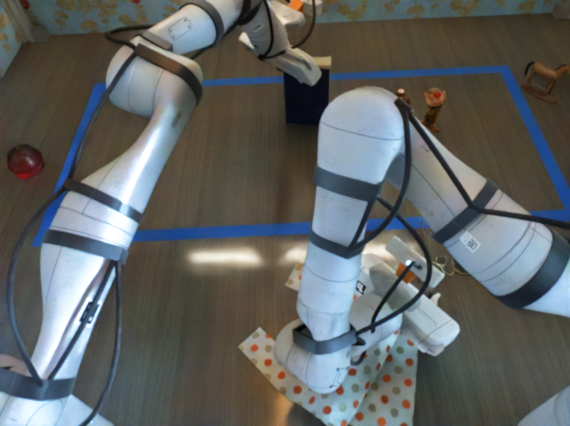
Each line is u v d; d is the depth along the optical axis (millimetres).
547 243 479
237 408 782
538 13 1471
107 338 868
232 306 897
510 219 480
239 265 952
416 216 1008
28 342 869
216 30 700
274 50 941
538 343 827
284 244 979
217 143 1173
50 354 498
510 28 1427
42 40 1489
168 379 816
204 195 1070
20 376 482
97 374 827
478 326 851
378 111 463
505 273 482
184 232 1008
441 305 879
